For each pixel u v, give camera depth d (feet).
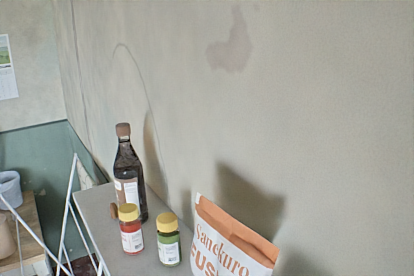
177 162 2.260
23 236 5.659
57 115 7.257
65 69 6.109
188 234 2.259
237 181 1.654
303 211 1.279
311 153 1.182
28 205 6.670
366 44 0.898
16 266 5.011
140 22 2.318
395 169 0.900
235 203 1.715
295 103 1.199
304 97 1.154
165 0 1.912
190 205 2.228
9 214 6.322
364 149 0.981
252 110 1.429
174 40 1.919
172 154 2.306
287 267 1.440
